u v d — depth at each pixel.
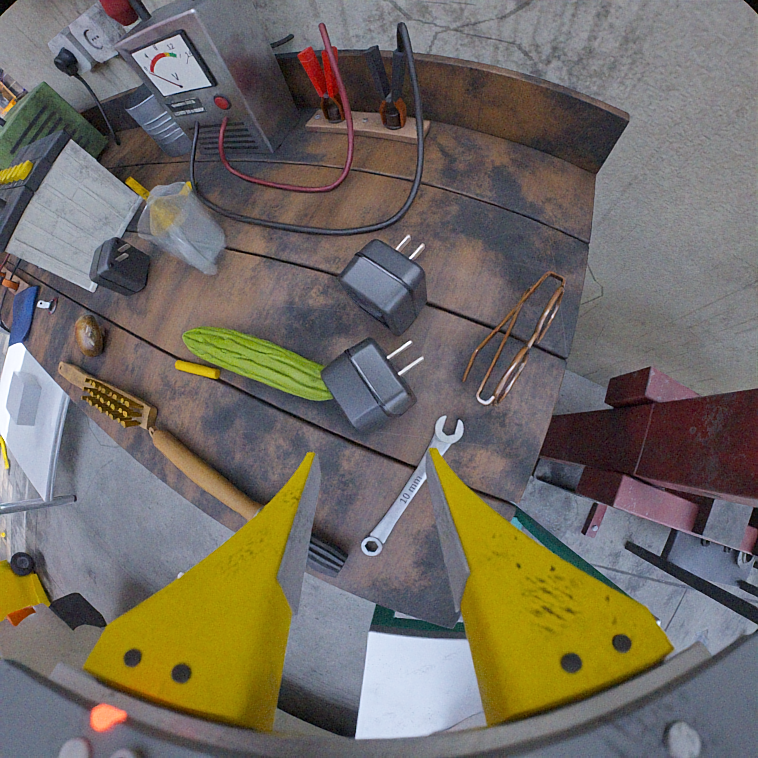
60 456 1.335
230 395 0.287
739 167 0.155
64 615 0.663
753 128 0.113
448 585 0.241
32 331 0.368
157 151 0.372
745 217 0.195
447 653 0.259
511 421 0.253
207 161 0.347
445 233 0.280
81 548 1.240
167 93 0.217
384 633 0.272
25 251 0.215
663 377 0.280
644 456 0.266
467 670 0.253
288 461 0.272
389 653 0.267
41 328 0.362
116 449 1.264
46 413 1.107
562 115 0.219
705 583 0.492
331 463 0.267
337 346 0.279
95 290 0.343
